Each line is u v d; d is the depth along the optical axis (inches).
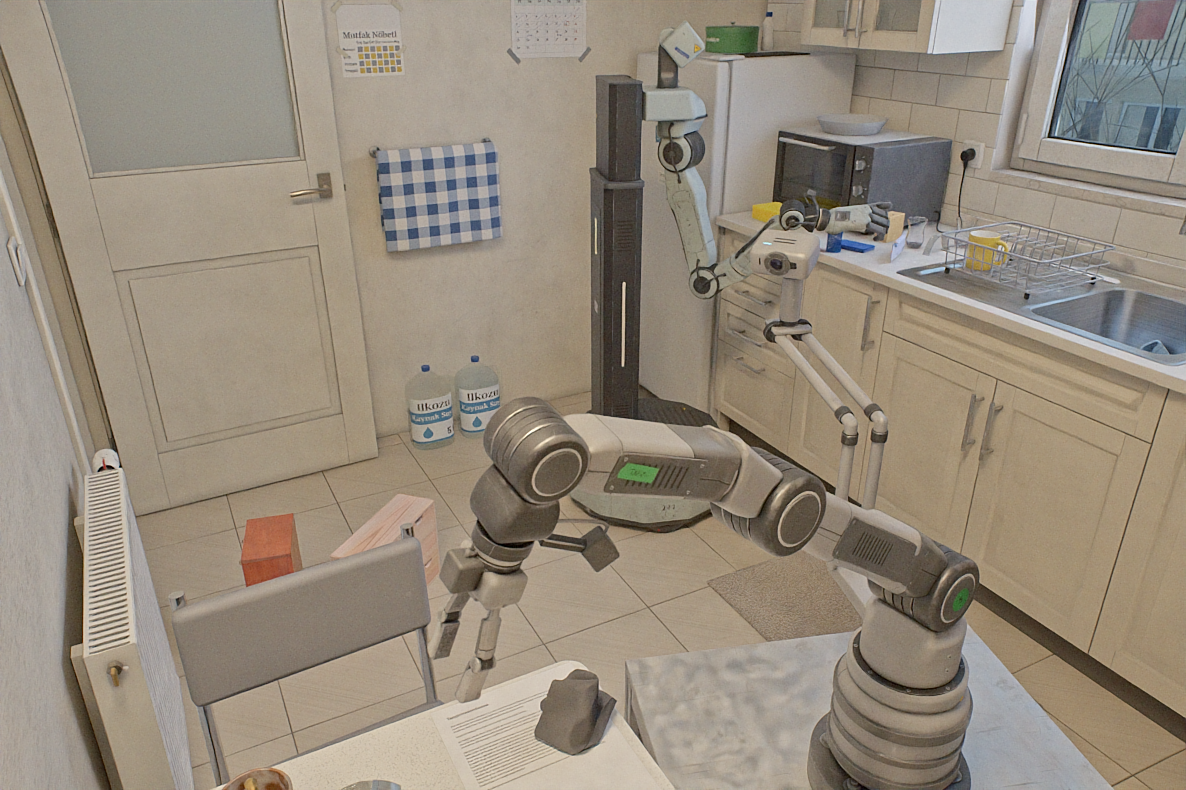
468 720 46.10
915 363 98.01
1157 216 94.16
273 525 94.66
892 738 41.62
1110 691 87.90
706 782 47.02
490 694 47.77
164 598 102.10
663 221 134.41
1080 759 48.46
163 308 109.45
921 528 102.38
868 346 103.95
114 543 61.80
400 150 120.20
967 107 112.02
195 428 116.94
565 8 126.04
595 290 109.24
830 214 98.65
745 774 47.48
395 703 86.87
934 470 98.80
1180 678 78.70
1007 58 105.79
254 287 113.89
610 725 45.73
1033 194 106.29
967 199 114.78
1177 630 77.73
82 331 107.93
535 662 91.91
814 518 30.98
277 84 106.96
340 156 119.45
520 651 93.46
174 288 109.21
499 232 130.84
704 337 131.57
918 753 41.84
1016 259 99.87
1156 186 96.92
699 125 102.73
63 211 100.37
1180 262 93.07
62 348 106.92
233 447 120.39
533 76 127.65
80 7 95.03
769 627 96.36
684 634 95.75
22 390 58.99
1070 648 90.90
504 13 122.37
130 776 55.70
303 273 116.29
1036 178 106.01
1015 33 104.28
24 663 42.98
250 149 108.16
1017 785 46.85
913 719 41.33
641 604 100.39
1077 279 92.56
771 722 50.81
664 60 98.23
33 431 59.53
